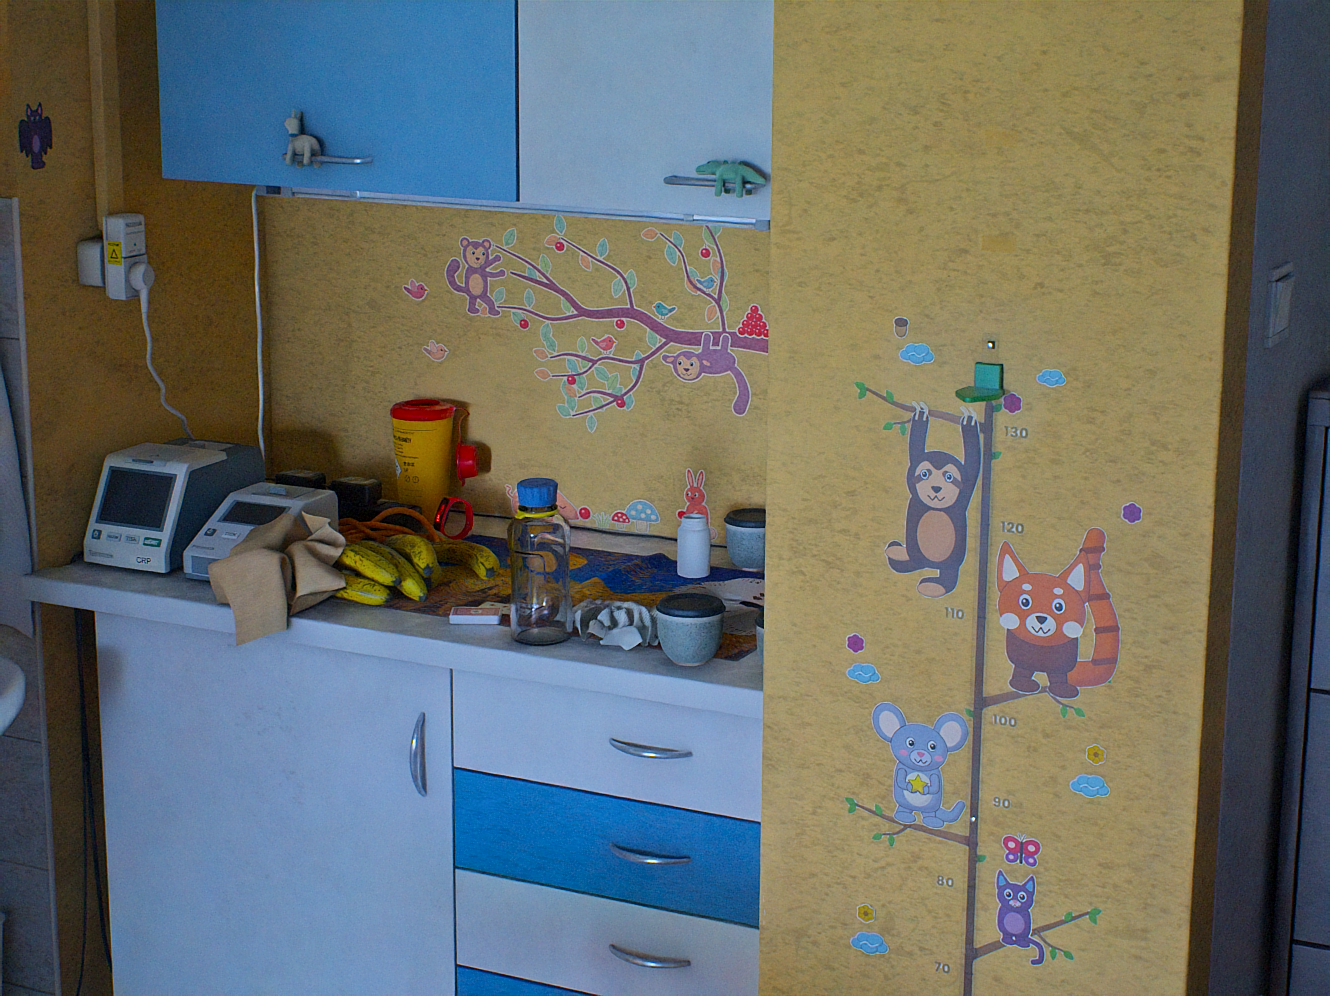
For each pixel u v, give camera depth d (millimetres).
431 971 3538
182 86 3678
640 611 3372
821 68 2616
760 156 3294
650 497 3928
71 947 3900
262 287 4155
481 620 3466
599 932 3398
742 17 3264
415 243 4023
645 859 3304
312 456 4199
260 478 3886
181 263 3956
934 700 2709
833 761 2779
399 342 4075
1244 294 2543
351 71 3544
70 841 3869
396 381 4093
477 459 4004
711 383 3840
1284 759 2883
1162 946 2651
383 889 3545
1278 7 2529
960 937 2755
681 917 3334
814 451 2711
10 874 3872
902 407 2655
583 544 3887
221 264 4049
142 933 3764
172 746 3663
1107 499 2575
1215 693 2622
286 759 3574
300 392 4182
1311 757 2869
